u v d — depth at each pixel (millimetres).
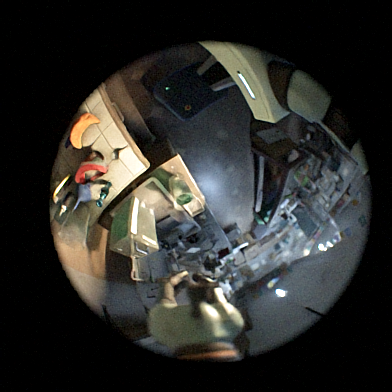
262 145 1167
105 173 214
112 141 182
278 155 1064
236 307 1464
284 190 1173
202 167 1363
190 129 951
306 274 1398
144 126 589
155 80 374
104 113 100
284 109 155
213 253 1280
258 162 1473
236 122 1054
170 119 784
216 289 138
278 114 166
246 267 3669
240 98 803
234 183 1827
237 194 2081
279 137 1167
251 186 2096
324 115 61
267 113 172
